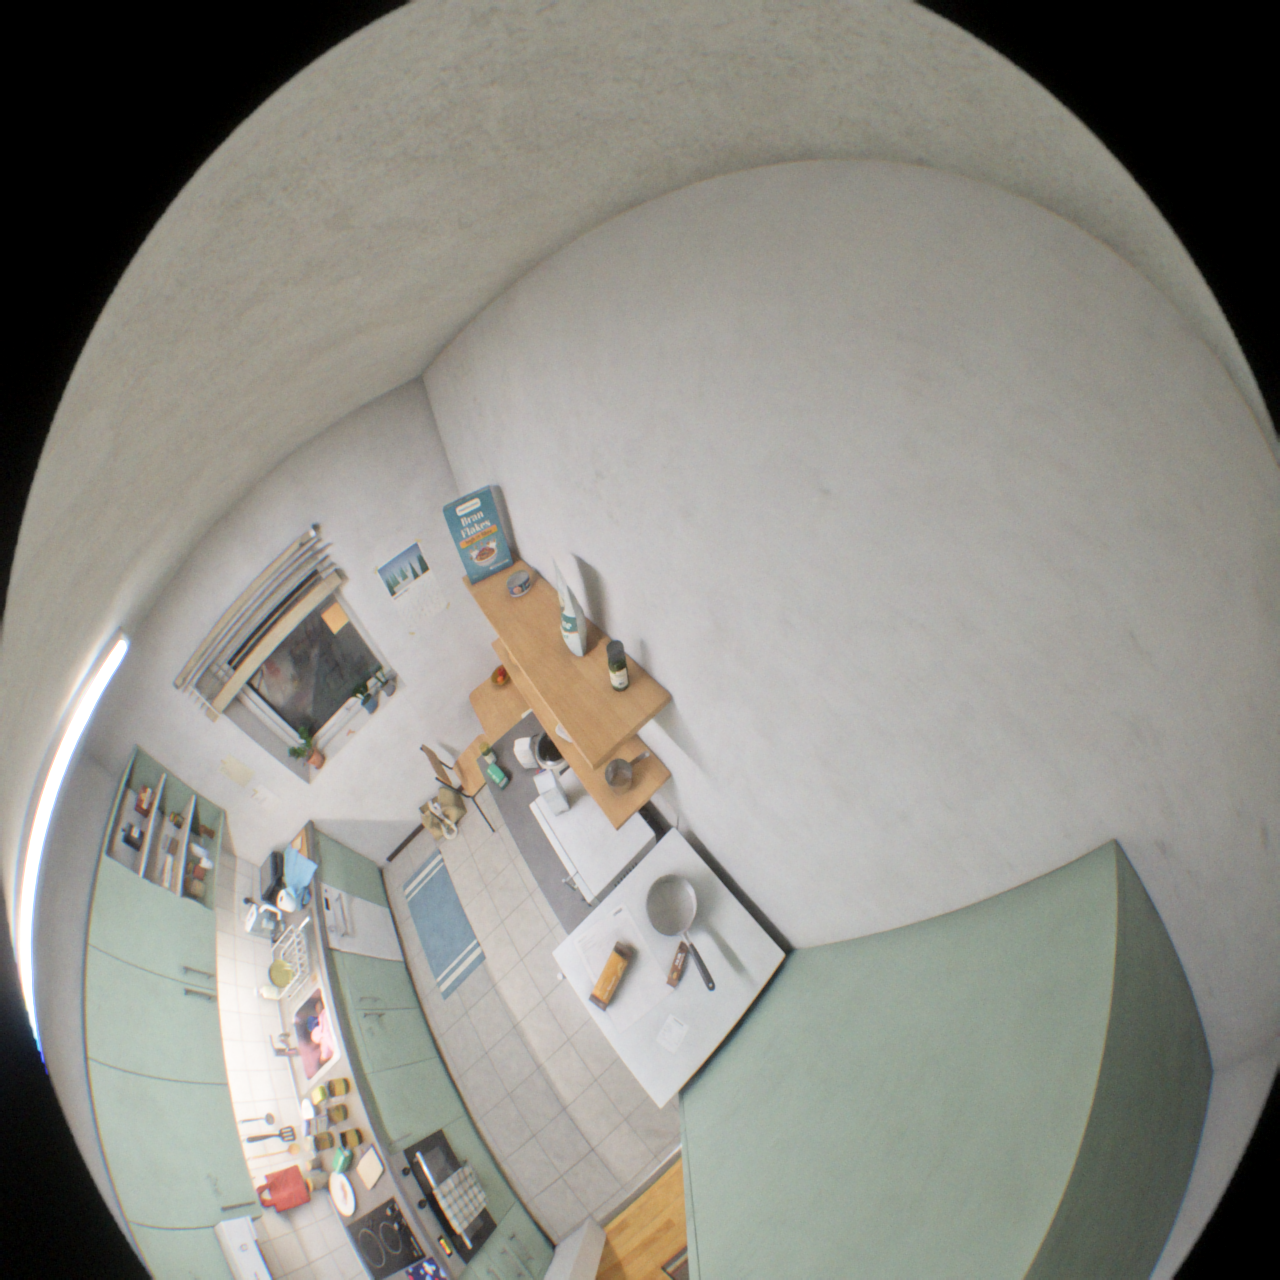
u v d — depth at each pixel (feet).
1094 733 0.395
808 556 0.961
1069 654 0.407
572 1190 4.002
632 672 2.453
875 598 0.844
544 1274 2.501
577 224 0.521
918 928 1.288
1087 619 0.336
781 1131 1.057
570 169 0.243
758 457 0.877
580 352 1.062
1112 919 0.298
